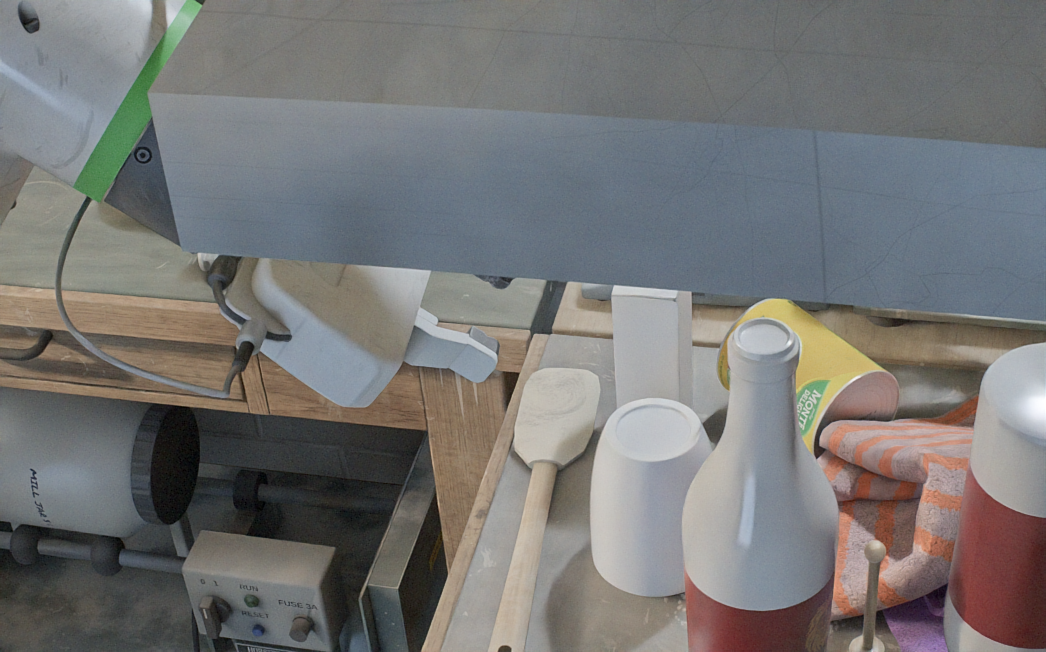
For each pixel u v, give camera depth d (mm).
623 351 1153
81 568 2114
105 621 2043
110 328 1408
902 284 345
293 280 766
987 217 331
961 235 334
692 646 968
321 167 358
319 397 1475
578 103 337
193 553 1802
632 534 1075
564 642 1081
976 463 824
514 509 1175
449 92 343
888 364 1264
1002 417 792
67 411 1929
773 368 839
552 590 1115
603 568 1112
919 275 342
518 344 1323
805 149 331
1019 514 809
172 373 1497
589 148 341
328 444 2374
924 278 343
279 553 1794
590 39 339
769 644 926
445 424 1457
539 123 340
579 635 1084
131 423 1932
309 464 2406
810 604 917
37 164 801
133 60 767
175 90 355
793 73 330
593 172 345
